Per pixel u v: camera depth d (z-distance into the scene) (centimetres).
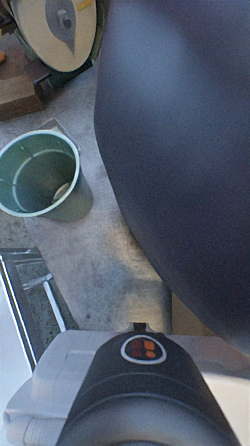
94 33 39.2
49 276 108.5
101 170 40.9
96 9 36.7
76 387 10.7
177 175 6.5
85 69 50.4
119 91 8.0
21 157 28.6
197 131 5.3
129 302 32.5
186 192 6.4
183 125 5.6
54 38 35.6
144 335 8.4
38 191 34.8
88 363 12.9
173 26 5.1
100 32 39.2
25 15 30.5
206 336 16.5
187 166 6.0
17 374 28.4
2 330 30.5
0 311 31.5
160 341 8.0
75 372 11.6
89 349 14.3
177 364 6.6
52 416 9.9
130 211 13.1
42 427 9.2
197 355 13.5
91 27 37.9
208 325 9.9
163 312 31.4
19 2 28.9
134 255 34.7
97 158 42.0
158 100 6.2
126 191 11.0
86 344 15.1
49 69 46.0
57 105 48.2
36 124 47.2
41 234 38.2
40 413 10.0
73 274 35.1
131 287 33.2
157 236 9.5
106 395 5.1
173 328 28.9
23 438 8.9
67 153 29.0
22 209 27.0
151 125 6.8
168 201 7.5
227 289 6.6
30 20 31.4
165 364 6.3
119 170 10.6
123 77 7.4
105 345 8.6
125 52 6.9
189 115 5.4
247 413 9.4
